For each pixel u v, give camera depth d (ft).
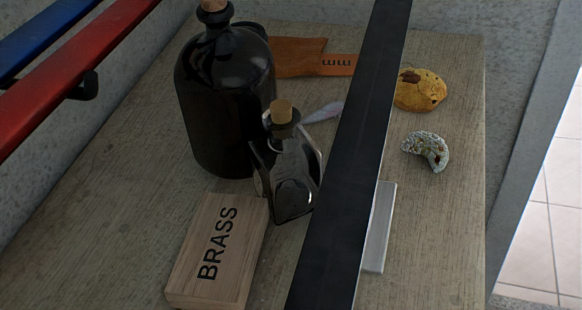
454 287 1.571
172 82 2.482
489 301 4.662
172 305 1.527
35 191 1.944
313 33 2.713
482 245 1.674
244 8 3.066
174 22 2.815
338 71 2.416
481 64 2.399
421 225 1.751
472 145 2.014
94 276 1.700
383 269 1.636
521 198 3.425
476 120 2.118
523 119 3.004
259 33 2.090
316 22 2.794
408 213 1.793
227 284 1.481
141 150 2.139
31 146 1.892
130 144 2.172
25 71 1.813
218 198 1.726
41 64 1.432
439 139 1.943
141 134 2.215
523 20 2.641
